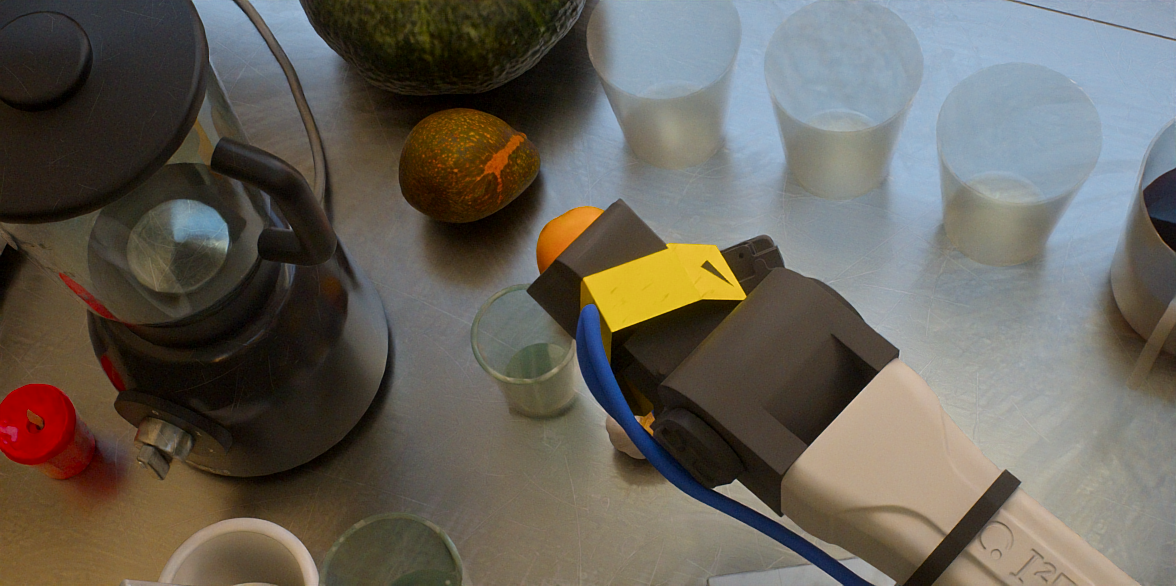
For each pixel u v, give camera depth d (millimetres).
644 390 742
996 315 1120
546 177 1191
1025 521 634
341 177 1206
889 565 663
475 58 1136
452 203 1127
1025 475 1078
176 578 1061
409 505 1111
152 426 1039
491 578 1087
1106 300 1116
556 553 1089
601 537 1090
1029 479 1077
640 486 1100
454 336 1152
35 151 802
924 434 648
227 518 1120
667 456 745
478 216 1147
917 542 636
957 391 1103
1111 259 1127
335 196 1201
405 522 1107
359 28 1137
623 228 725
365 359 1098
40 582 1116
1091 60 1183
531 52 1157
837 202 1162
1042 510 637
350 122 1223
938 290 1130
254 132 1227
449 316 1158
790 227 1158
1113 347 1104
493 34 1130
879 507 640
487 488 1110
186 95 807
